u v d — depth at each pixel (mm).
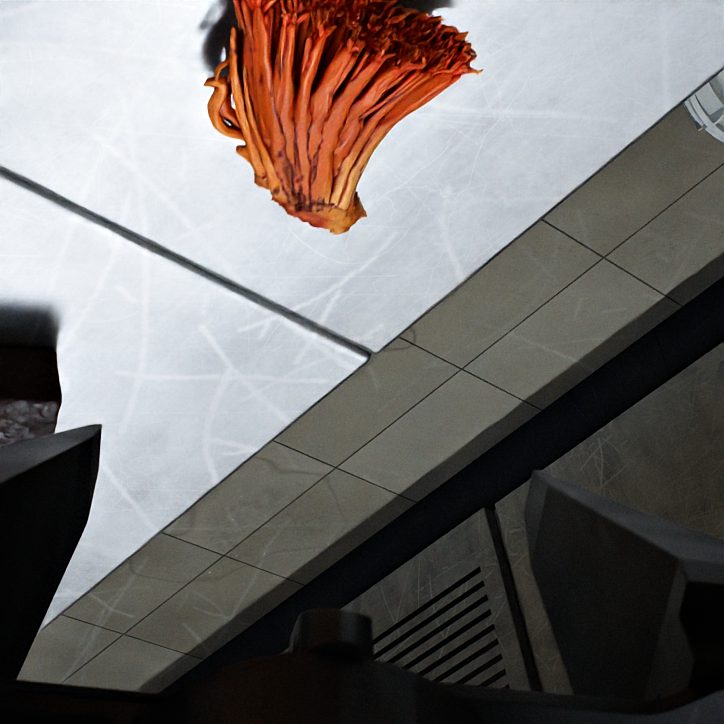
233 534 2253
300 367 606
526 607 1945
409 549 2228
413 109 479
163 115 502
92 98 493
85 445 276
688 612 223
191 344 587
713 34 508
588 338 2028
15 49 475
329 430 2100
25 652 259
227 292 569
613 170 1805
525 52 503
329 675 195
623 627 246
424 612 2082
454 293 1927
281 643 2369
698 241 1916
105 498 652
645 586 238
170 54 485
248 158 496
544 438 2105
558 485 284
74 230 535
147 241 545
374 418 2094
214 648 2484
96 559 685
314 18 462
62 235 536
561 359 2053
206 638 2458
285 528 2259
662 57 513
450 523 2183
